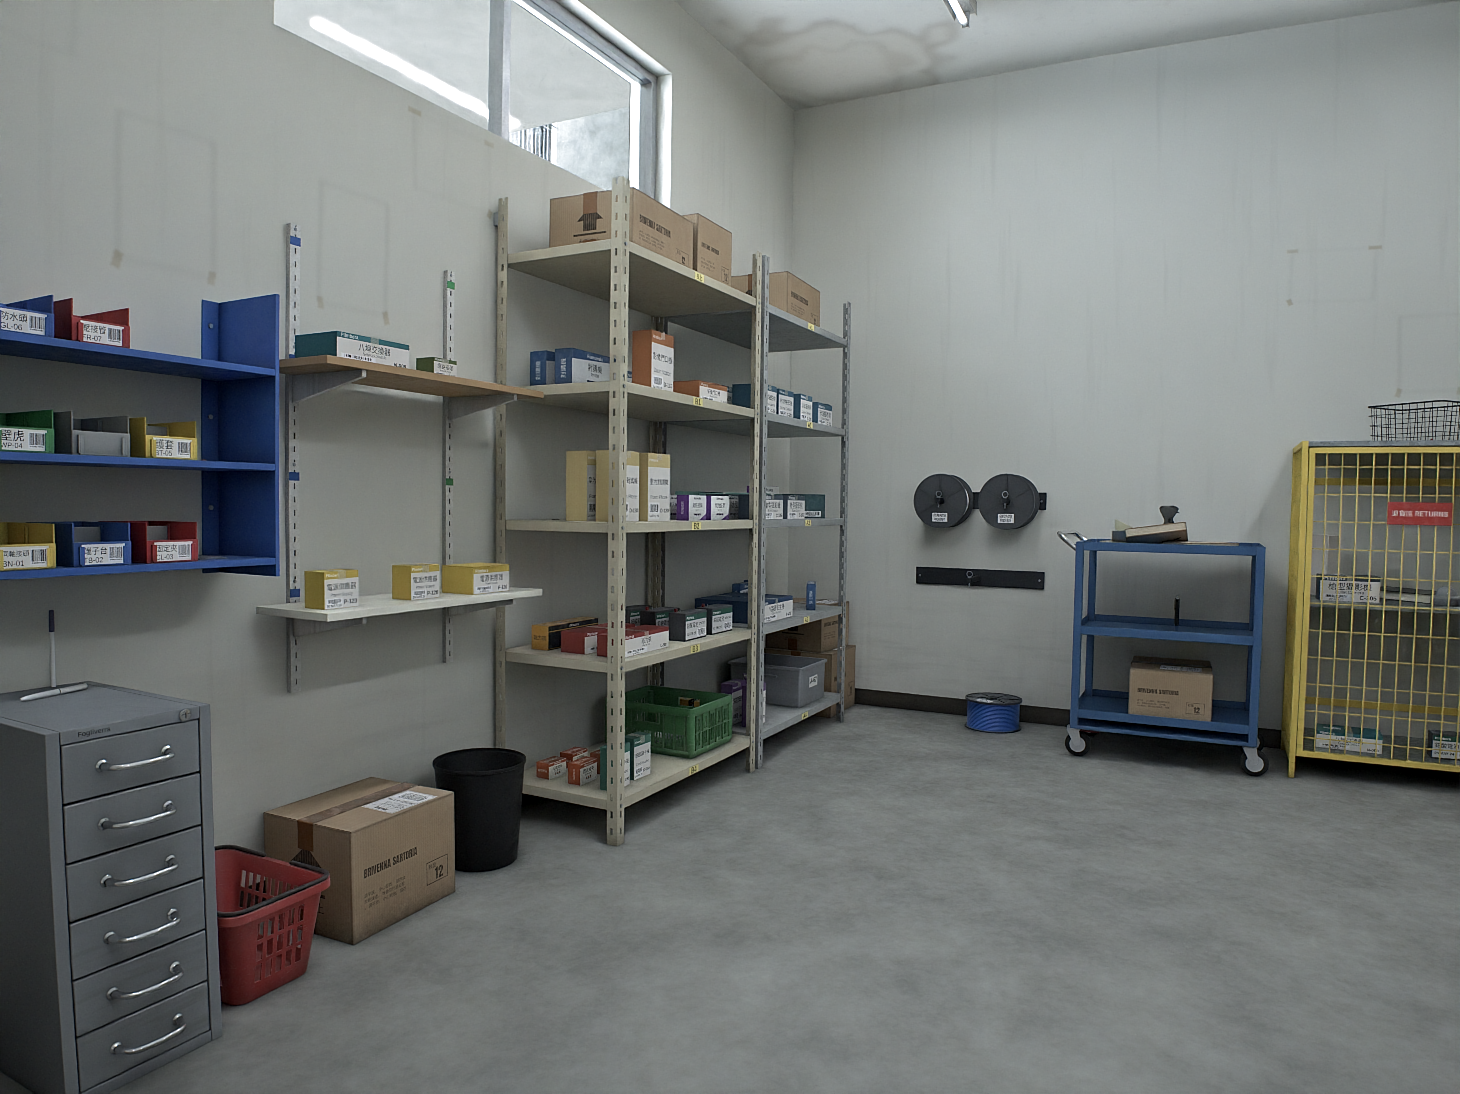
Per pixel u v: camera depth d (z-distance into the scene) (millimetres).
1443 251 3555
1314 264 3762
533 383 2918
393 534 2542
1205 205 3938
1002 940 2136
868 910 2297
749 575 3491
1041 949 2090
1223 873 2529
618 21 3384
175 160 1957
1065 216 4201
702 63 3935
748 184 4349
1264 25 3770
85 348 1629
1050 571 4286
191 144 1987
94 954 1475
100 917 1484
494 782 2483
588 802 2757
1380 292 3659
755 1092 1562
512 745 3004
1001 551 4383
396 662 2565
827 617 4133
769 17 3844
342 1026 1732
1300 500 3413
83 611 1827
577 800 2775
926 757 3727
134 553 1777
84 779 1460
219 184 2050
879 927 2202
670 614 3157
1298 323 3797
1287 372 3823
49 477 1762
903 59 4195
